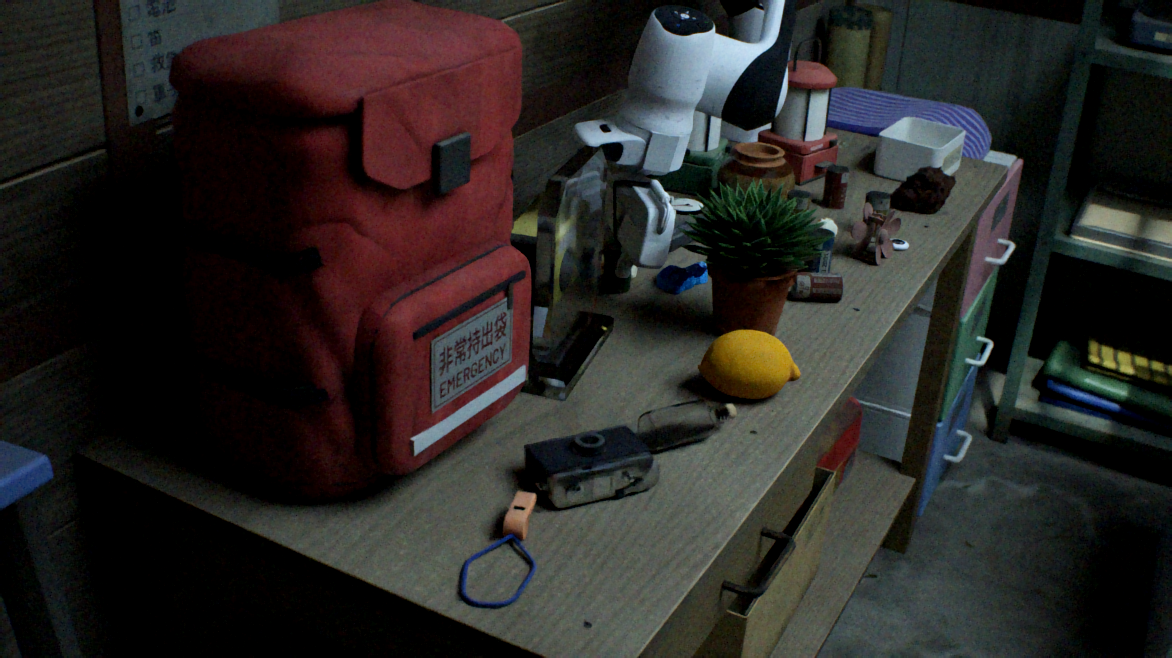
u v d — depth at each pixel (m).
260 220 0.948
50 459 1.117
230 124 0.926
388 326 0.989
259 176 0.926
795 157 1.901
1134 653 2.141
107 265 1.121
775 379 1.257
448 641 0.967
